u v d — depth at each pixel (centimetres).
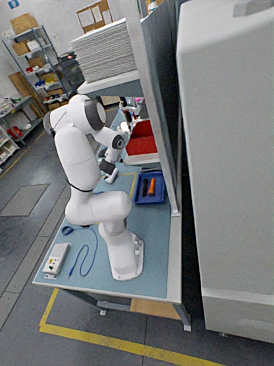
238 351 109.9
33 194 288.3
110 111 443.5
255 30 13.3
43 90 520.3
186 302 133.0
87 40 52.7
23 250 213.1
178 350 117.1
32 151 410.7
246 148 20.1
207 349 113.8
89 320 143.0
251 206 26.9
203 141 20.4
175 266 78.2
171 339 121.5
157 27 76.4
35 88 473.1
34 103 477.6
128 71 56.8
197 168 23.4
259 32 13.3
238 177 23.3
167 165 73.8
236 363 107.1
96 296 153.9
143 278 78.3
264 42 13.6
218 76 15.6
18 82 479.9
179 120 163.2
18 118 493.2
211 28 16.2
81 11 380.6
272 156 20.3
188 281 141.9
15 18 378.0
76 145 54.3
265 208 26.7
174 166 100.5
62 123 58.4
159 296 71.8
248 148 20.1
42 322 152.2
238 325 86.1
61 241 105.3
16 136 442.9
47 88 465.1
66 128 54.9
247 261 40.3
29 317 158.2
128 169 134.2
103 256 91.0
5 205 289.6
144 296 73.6
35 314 158.4
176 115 141.8
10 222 256.2
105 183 130.6
